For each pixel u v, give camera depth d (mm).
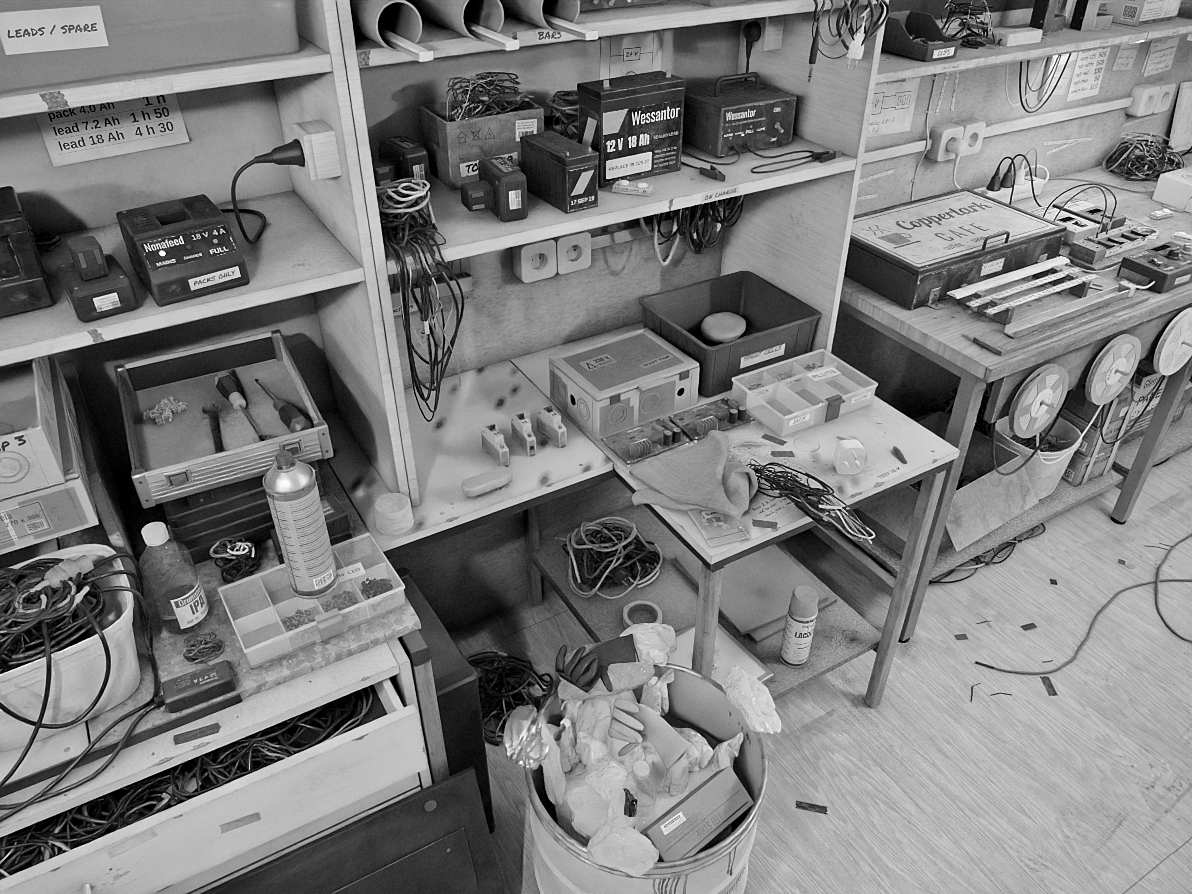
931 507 1867
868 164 2363
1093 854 1914
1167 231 2450
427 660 1414
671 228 2115
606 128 1577
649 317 2031
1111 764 2096
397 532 1584
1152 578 2603
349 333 1581
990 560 2654
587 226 1529
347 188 1308
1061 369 2001
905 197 2501
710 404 1908
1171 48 2784
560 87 1805
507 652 2388
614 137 1596
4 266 1206
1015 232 2188
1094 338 2009
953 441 2035
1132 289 2081
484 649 2396
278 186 1622
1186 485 2958
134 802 1291
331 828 1486
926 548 2213
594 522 2346
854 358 2750
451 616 2420
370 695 1482
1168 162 2788
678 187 1637
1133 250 2314
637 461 1746
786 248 2034
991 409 2002
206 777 1323
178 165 1520
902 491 2350
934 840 1946
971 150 2476
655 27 1405
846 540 2527
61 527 1199
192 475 1288
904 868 1895
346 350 1645
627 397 1802
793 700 2257
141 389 1530
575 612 2239
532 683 2303
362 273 1365
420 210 1404
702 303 2136
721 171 1708
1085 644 2399
